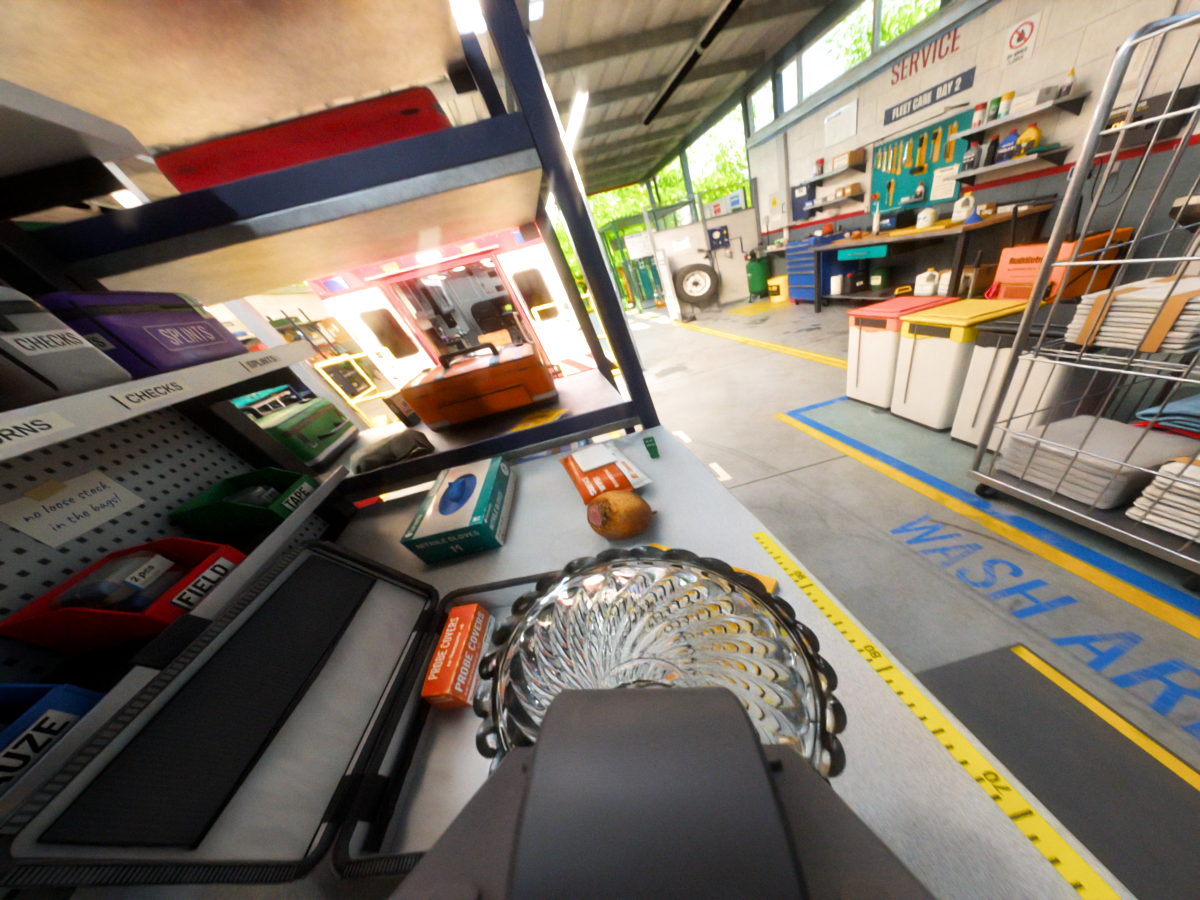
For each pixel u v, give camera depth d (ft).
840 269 14.614
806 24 12.381
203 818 0.714
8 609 1.184
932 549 4.165
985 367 4.810
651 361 14.229
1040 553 3.832
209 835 0.714
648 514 1.641
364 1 2.010
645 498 1.981
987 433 4.080
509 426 3.285
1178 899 1.957
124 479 1.614
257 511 1.746
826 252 14.125
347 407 12.269
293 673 0.954
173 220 1.714
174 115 2.505
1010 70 8.522
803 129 14.183
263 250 2.024
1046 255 2.962
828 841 0.165
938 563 3.999
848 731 0.911
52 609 1.243
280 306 23.513
